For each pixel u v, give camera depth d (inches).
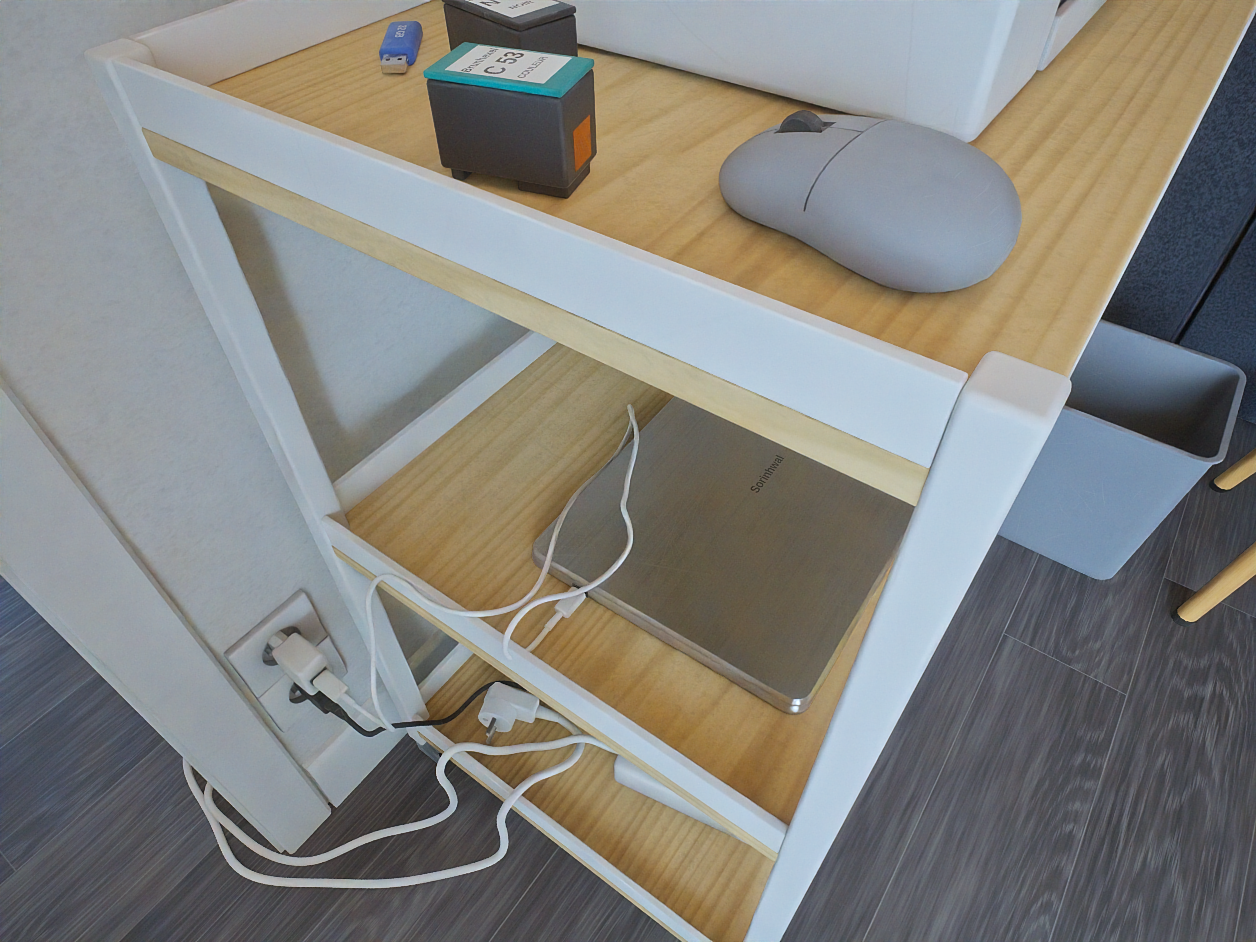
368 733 28.62
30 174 15.83
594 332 10.25
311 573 27.74
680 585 21.36
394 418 27.88
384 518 24.07
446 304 27.59
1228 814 34.14
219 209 19.40
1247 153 39.64
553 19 13.18
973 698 38.00
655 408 27.29
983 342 9.83
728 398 9.52
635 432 25.18
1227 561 43.31
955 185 9.82
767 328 8.50
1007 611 41.29
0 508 17.65
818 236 10.57
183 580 23.29
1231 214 41.61
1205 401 40.42
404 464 25.48
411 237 11.39
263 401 19.24
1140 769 35.54
